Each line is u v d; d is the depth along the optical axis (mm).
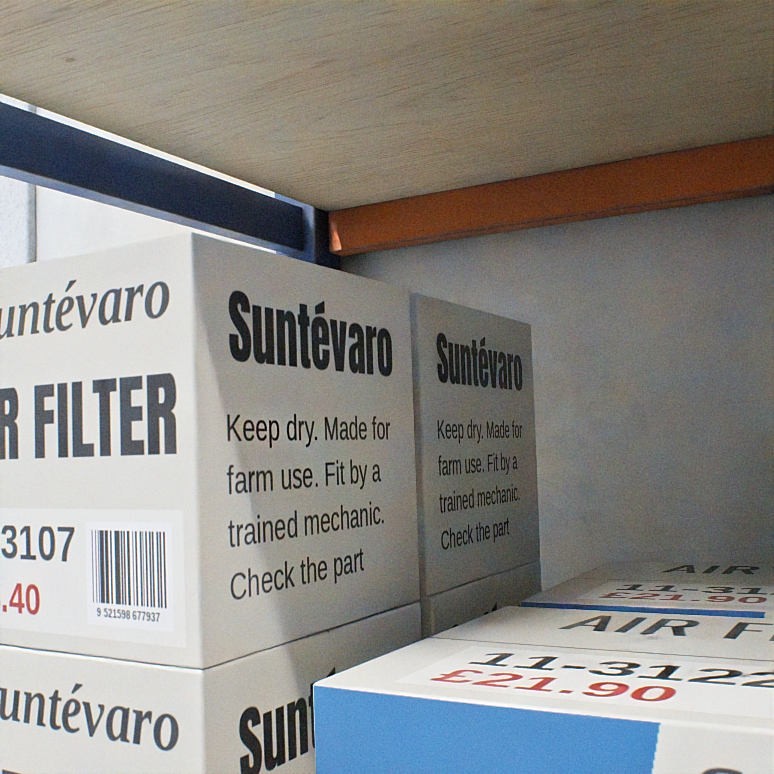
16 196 902
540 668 246
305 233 701
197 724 256
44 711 286
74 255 287
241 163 585
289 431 297
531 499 476
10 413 299
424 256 696
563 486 638
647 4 386
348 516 324
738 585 372
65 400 286
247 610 274
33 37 397
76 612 281
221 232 632
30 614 291
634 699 213
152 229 828
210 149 556
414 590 360
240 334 279
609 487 623
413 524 362
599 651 264
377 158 585
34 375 294
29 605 291
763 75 465
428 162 596
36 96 463
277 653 285
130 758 268
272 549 286
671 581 391
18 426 297
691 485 597
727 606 327
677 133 552
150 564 267
